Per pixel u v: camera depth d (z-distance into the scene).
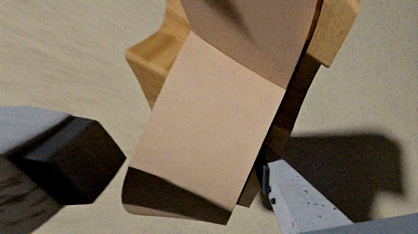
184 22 0.090
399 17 0.310
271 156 0.097
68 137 0.074
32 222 0.065
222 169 0.081
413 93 0.343
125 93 0.184
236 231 0.225
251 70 0.083
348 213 0.301
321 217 0.068
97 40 0.181
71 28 0.179
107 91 0.181
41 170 0.066
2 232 0.061
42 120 0.078
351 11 0.061
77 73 0.179
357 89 0.286
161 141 0.072
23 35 0.175
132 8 0.187
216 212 0.093
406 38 0.322
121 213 0.188
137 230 0.192
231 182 0.084
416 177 0.372
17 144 0.067
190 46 0.075
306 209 0.069
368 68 0.291
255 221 0.235
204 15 0.072
